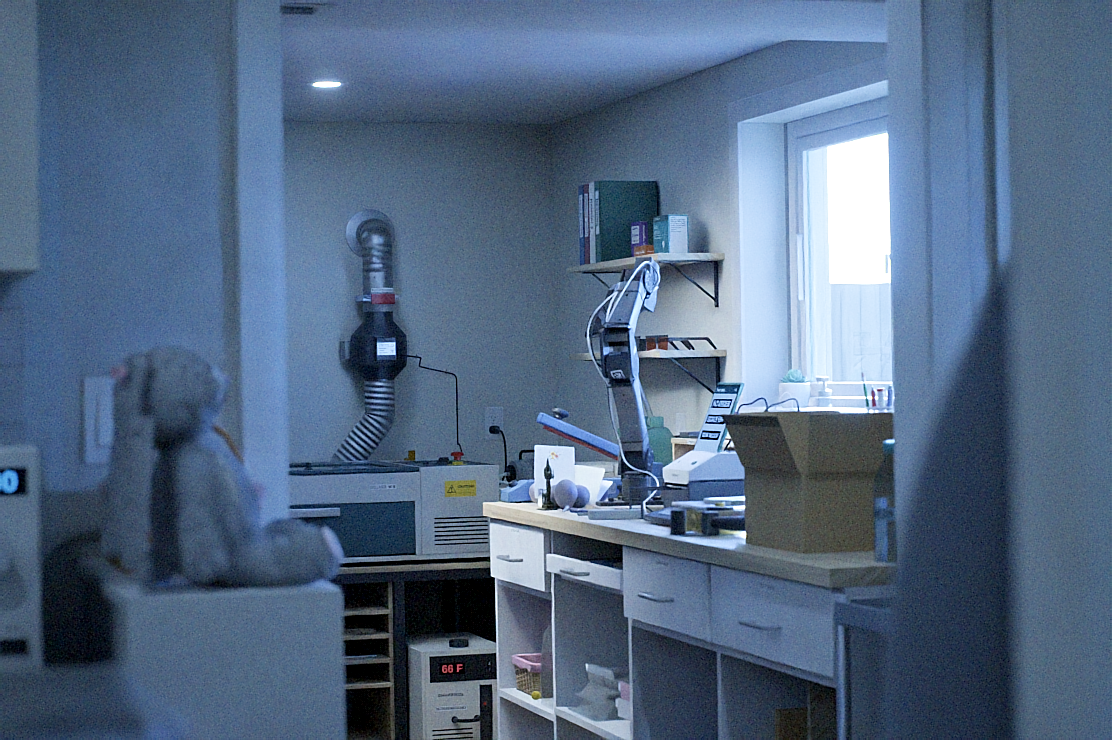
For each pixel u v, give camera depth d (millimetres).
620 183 7170
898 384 3606
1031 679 1011
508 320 8225
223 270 3212
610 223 7159
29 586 2701
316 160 8036
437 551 7366
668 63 6664
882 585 4205
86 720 1145
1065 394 979
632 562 5250
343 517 7281
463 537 7390
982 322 1108
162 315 3188
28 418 3136
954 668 1071
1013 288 1021
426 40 6107
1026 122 1007
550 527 5809
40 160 3143
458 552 7385
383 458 8095
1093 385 957
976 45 3536
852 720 4186
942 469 1093
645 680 5333
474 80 6977
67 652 3148
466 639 7306
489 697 7440
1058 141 981
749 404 6124
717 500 5338
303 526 2674
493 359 8209
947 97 3504
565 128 8124
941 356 3501
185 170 3198
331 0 4563
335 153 8055
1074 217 969
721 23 4970
